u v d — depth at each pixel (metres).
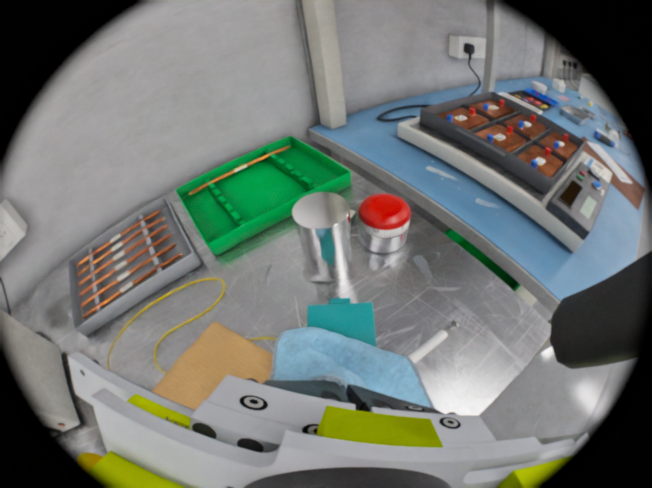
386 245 0.368
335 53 0.451
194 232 0.444
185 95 0.413
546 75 0.999
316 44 0.429
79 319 0.346
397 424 0.063
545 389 0.849
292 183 0.484
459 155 0.448
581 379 0.819
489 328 0.304
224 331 0.331
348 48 0.506
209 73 0.407
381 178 0.513
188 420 0.069
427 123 0.494
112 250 0.416
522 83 0.861
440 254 0.375
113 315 0.352
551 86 0.906
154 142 0.443
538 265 0.345
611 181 0.447
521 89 0.801
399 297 0.344
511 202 0.410
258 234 0.426
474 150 0.445
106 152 0.392
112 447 0.052
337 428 0.058
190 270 0.394
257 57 0.430
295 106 0.562
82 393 0.074
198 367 0.297
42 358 0.256
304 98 0.558
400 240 0.368
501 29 0.644
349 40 0.490
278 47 0.434
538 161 0.400
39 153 0.292
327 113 0.566
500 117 0.517
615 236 0.352
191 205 0.481
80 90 0.277
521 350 0.279
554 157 0.409
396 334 0.316
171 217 0.468
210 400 0.072
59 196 0.373
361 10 0.433
